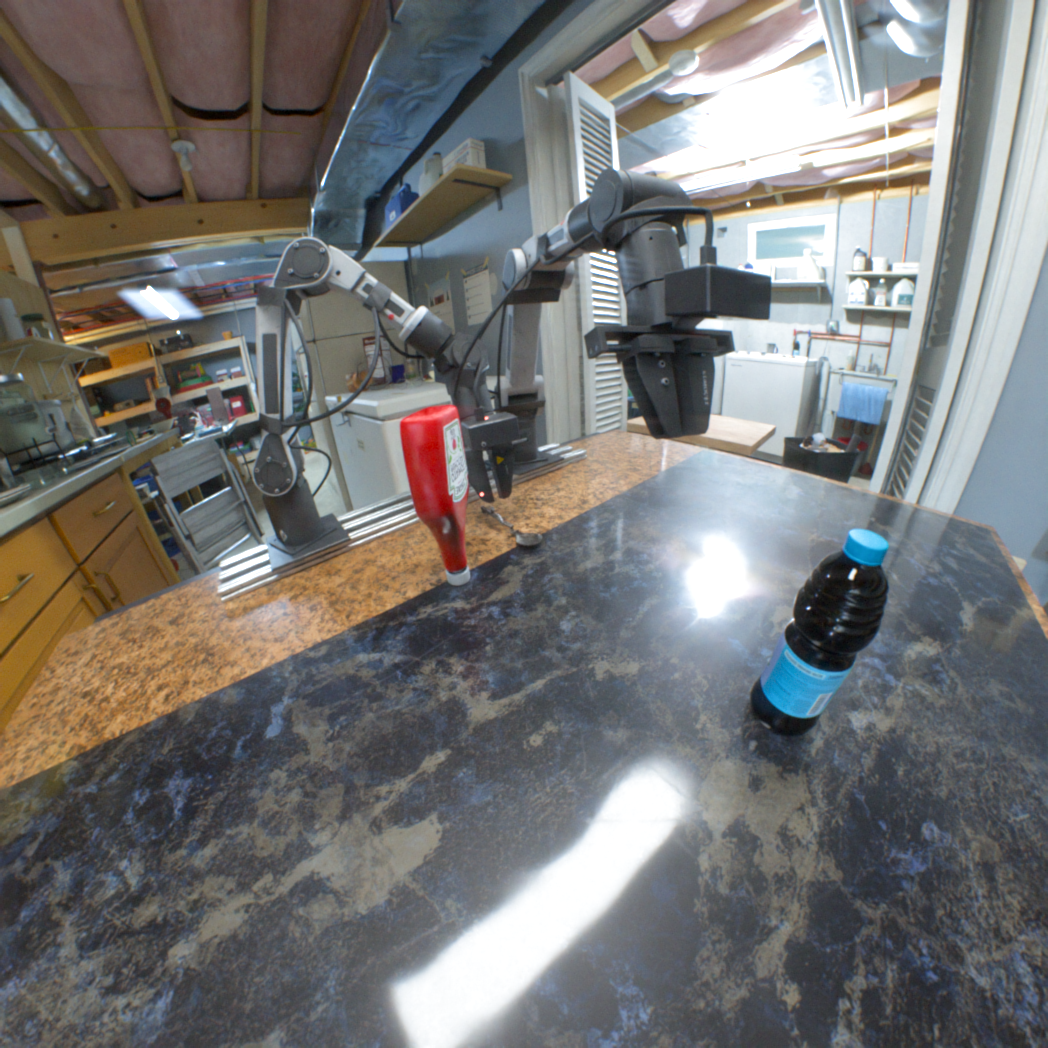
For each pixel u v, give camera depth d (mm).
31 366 1029
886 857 119
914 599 293
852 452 1412
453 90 947
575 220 297
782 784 178
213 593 440
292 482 446
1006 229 285
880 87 805
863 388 1941
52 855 125
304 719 262
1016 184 250
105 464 837
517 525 558
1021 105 216
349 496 2235
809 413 2700
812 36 680
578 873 156
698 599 364
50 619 465
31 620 428
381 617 385
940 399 485
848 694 222
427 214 1349
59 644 326
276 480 434
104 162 905
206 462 1602
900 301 1756
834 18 575
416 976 111
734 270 178
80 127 681
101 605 657
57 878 115
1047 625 207
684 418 292
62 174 845
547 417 1459
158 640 346
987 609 249
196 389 3709
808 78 874
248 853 159
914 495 582
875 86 808
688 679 275
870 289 1978
